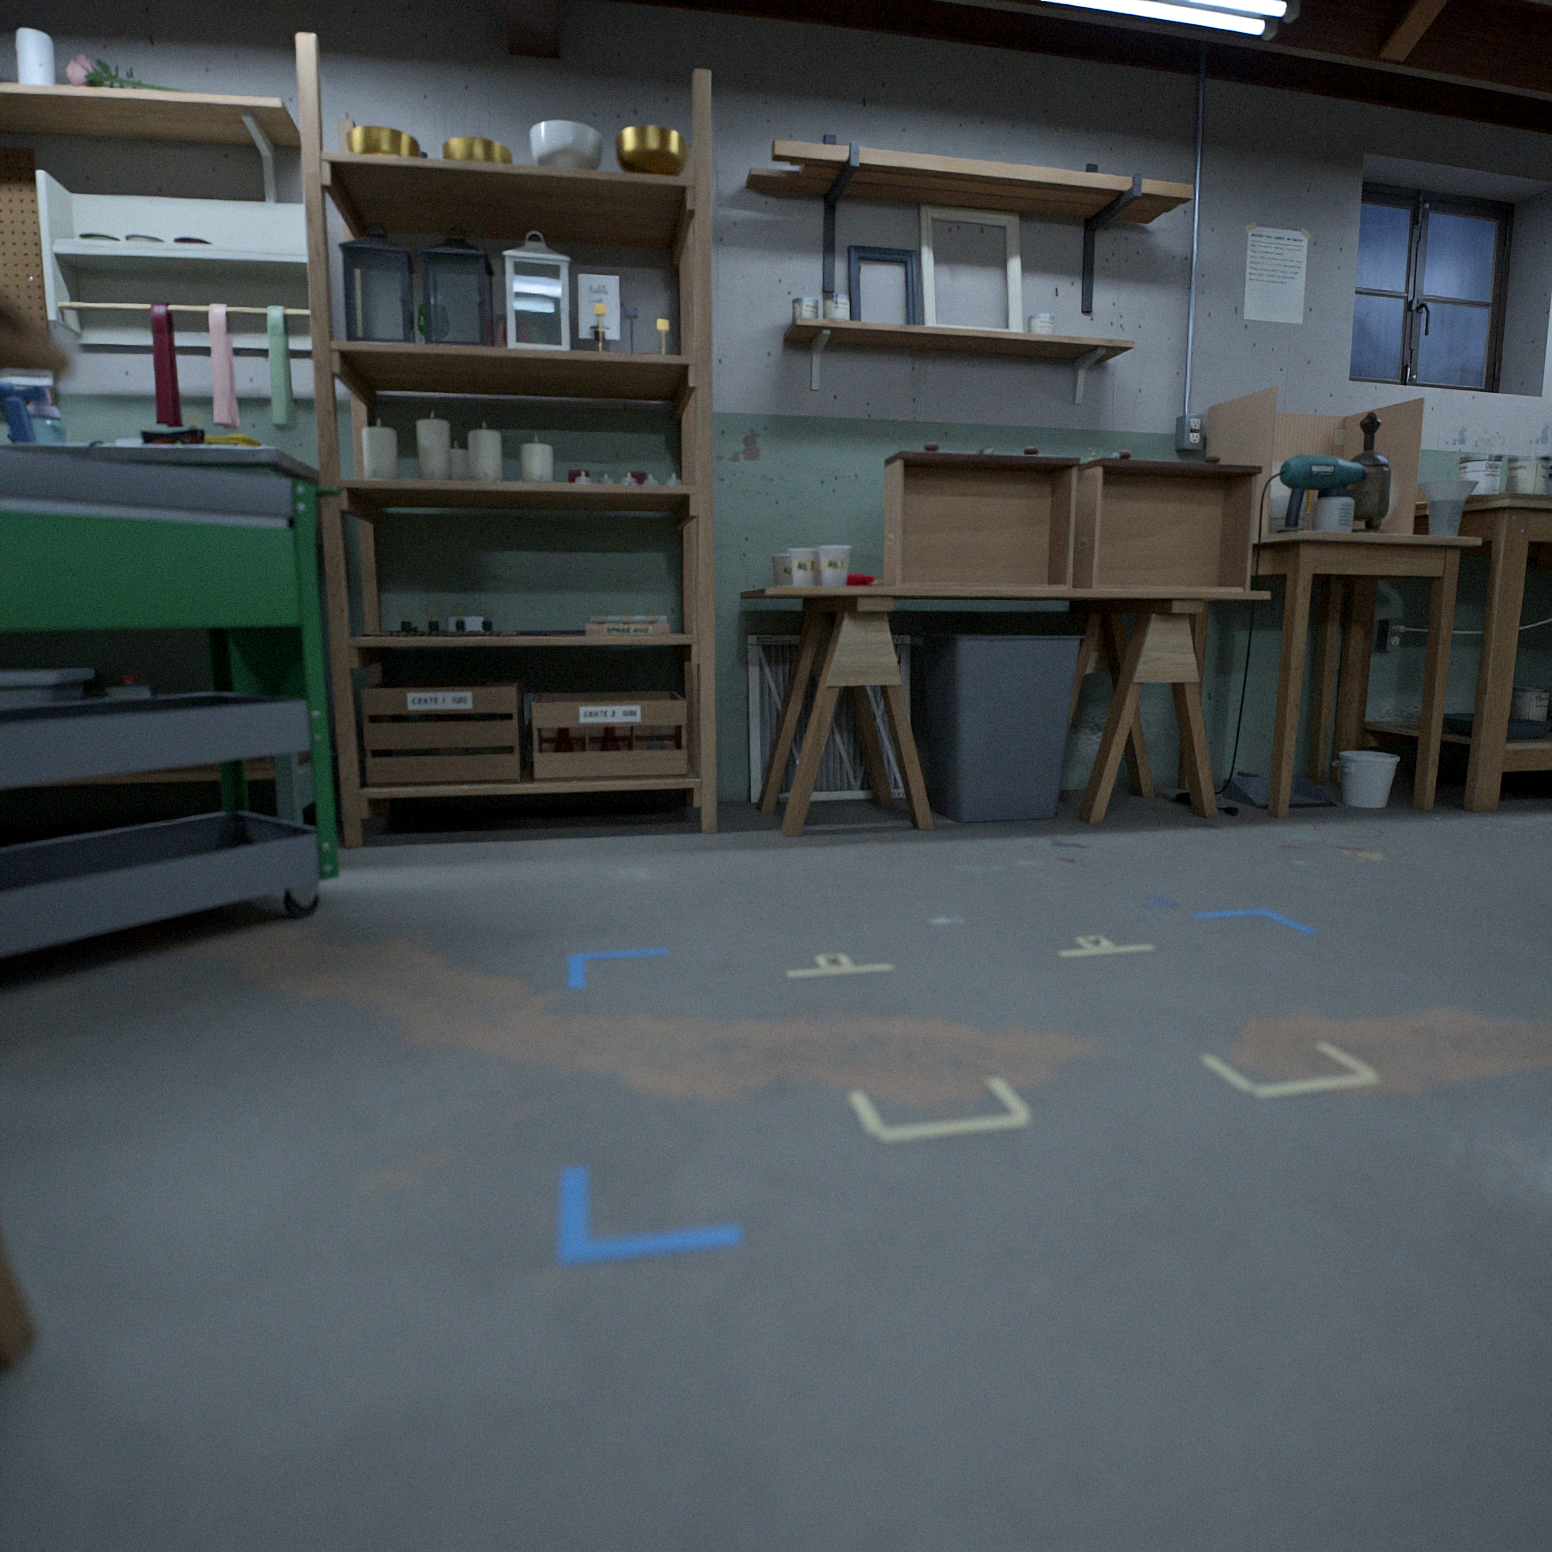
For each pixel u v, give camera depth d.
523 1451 0.645
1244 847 2.372
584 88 2.555
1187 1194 0.941
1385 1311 0.773
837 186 2.590
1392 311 3.328
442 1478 0.622
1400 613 3.315
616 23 2.543
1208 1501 0.605
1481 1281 0.806
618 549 2.772
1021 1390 0.699
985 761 2.617
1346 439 3.118
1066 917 1.820
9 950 1.380
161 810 2.644
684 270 2.633
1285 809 2.722
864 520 2.897
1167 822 2.661
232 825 1.961
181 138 2.372
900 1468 0.633
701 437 2.348
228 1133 1.045
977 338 2.723
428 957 1.599
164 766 1.535
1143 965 1.568
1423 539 2.630
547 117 2.549
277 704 1.679
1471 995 1.432
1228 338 3.028
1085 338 2.764
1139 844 2.404
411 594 2.682
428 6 2.450
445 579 2.693
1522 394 3.361
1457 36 2.862
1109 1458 0.639
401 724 2.349
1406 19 2.710
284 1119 1.077
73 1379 0.695
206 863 1.604
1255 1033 1.308
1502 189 3.236
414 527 2.655
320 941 1.673
